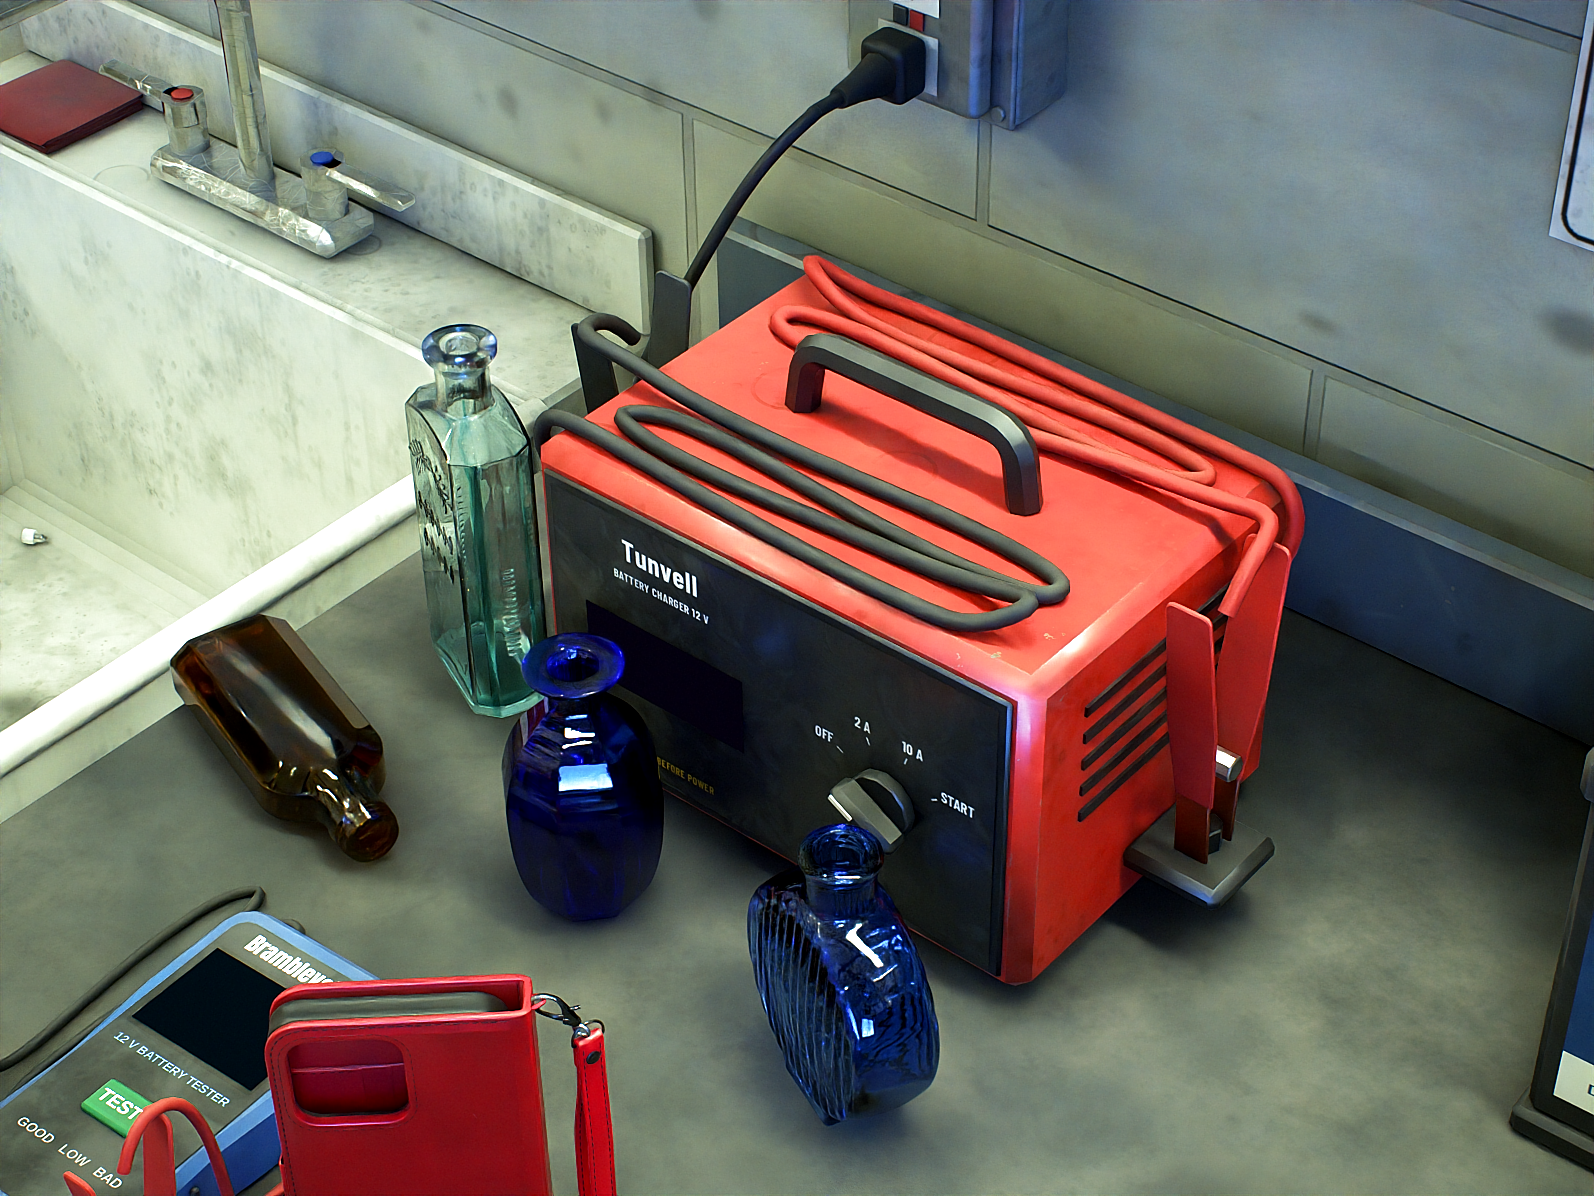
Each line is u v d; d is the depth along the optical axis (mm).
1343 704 1377
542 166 1709
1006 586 1135
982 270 1513
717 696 1243
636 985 1237
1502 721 1367
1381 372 1373
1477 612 1353
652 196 1657
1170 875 1223
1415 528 1355
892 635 1150
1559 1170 1152
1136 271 1443
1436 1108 1178
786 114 1552
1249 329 1413
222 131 1888
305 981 1190
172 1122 1130
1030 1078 1193
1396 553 1368
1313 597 1417
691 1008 1226
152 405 1926
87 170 1868
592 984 1237
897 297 1318
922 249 1534
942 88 1382
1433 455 1377
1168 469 1211
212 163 1829
